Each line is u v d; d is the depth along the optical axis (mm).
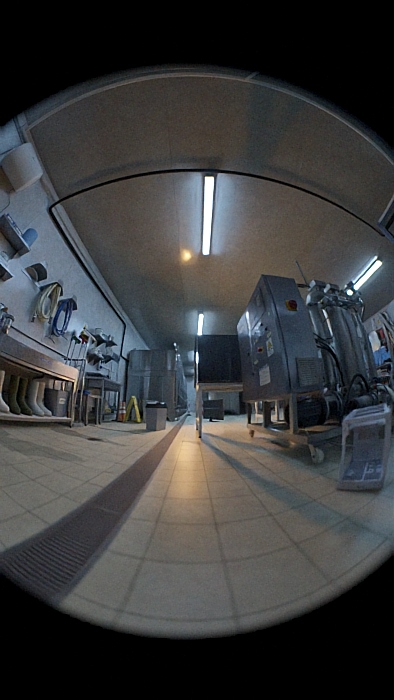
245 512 366
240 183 1411
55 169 825
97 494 439
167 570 132
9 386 1069
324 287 1390
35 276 1496
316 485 405
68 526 205
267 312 1232
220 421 4303
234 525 303
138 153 989
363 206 907
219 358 2244
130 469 792
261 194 1513
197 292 3877
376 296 2776
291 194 1369
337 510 199
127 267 3044
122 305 4348
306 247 2234
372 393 783
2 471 280
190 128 675
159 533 276
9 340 916
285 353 1034
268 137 621
